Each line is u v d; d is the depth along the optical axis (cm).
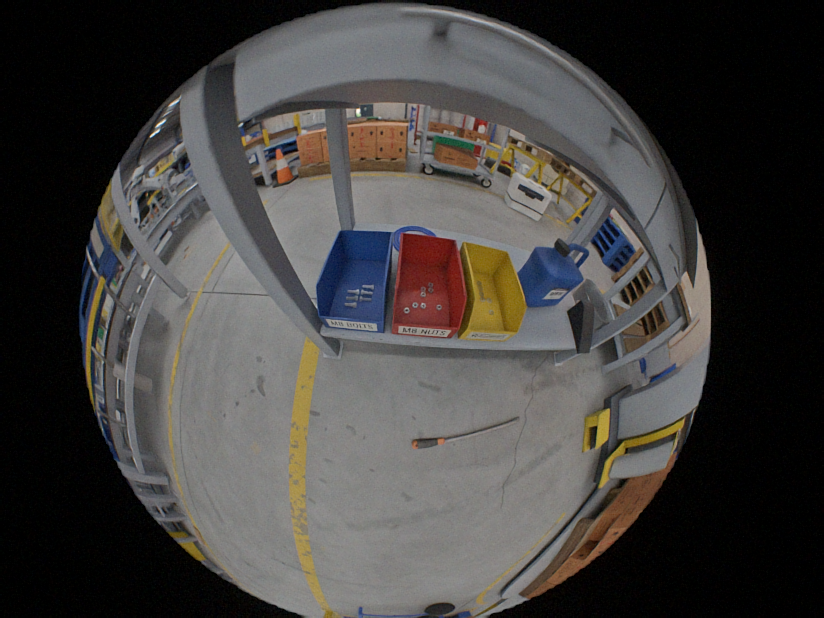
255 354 62.8
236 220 14.0
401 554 24.8
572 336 48.1
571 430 48.4
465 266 44.4
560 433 49.0
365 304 49.2
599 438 33.9
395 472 46.9
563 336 47.9
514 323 42.4
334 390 59.7
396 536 31.2
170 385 43.8
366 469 46.9
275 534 21.4
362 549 25.8
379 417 56.4
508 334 41.9
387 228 65.7
